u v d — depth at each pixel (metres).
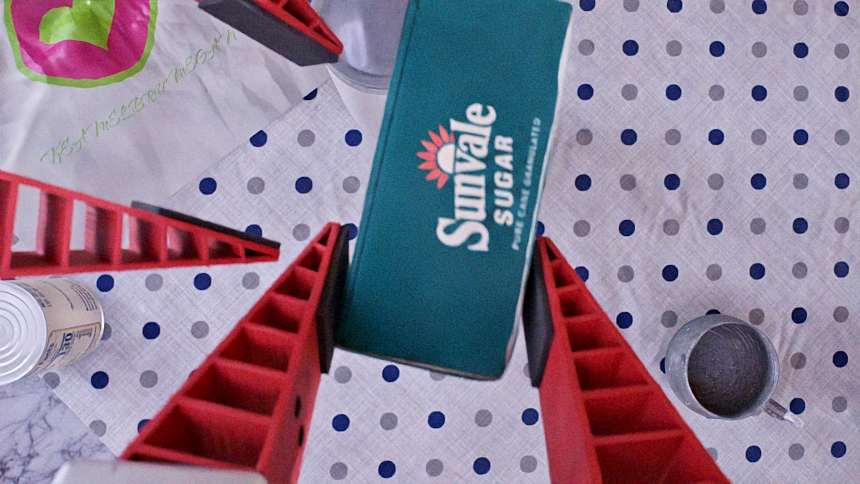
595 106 0.558
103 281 0.525
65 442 0.519
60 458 0.518
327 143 0.542
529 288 0.134
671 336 0.553
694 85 0.565
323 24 0.145
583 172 0.555
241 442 0.095
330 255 0.127
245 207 0.535
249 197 0.536
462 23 0.133
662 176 0.559
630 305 0.552
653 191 0.558
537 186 0.127
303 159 0.540
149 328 0.526
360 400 0.534
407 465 0.534
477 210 0.126
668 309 0.554
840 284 0.565
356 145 0.544
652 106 0.561
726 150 0.564
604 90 0.559
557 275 0.133
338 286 0.129
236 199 0.535
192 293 0.530
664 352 0.552
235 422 0.091
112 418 0.521
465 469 0.537
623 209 0.555
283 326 0.119
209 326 0.529
